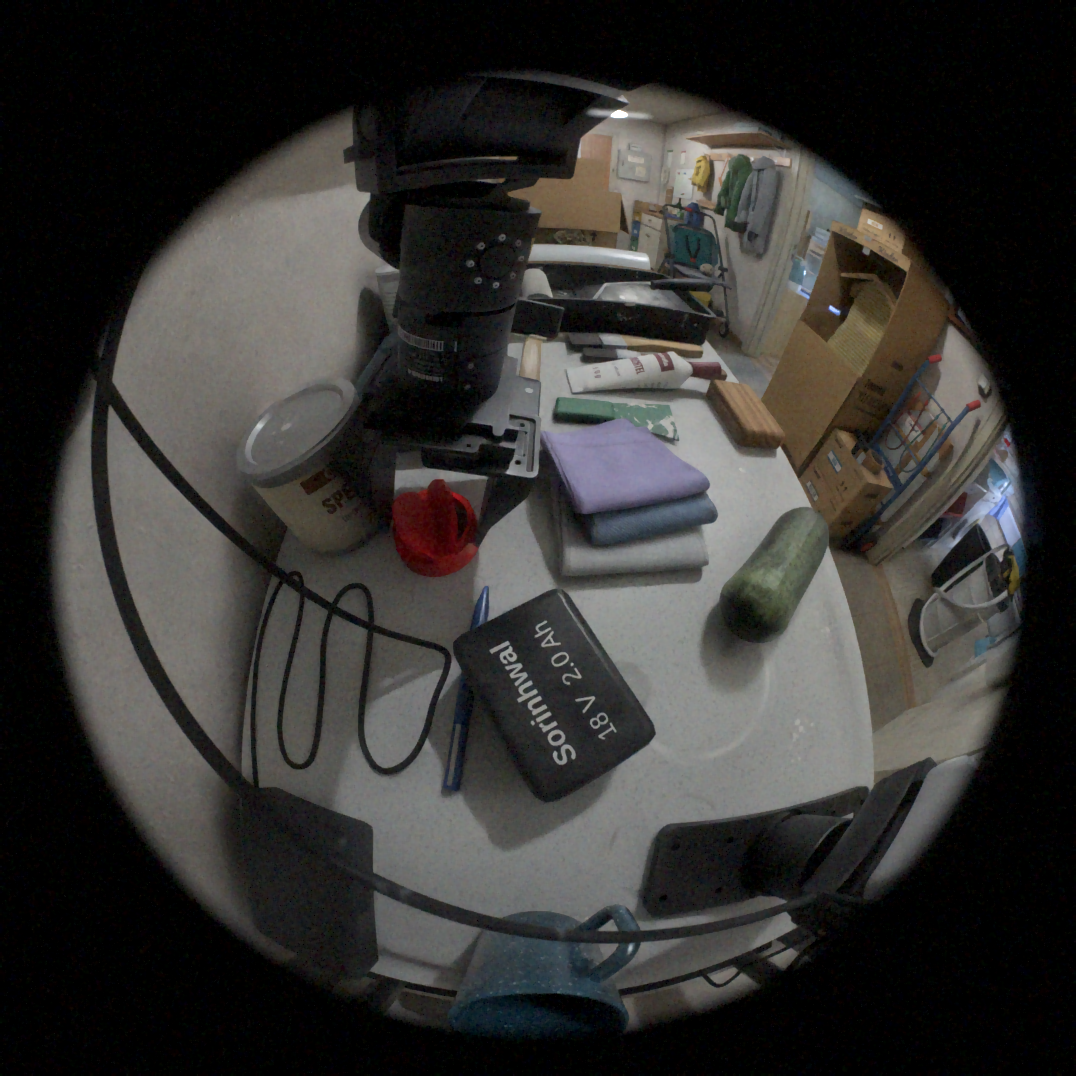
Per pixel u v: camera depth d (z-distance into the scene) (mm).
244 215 101
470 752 190
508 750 149
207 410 161
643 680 214
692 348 415
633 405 342
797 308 1669
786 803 159
